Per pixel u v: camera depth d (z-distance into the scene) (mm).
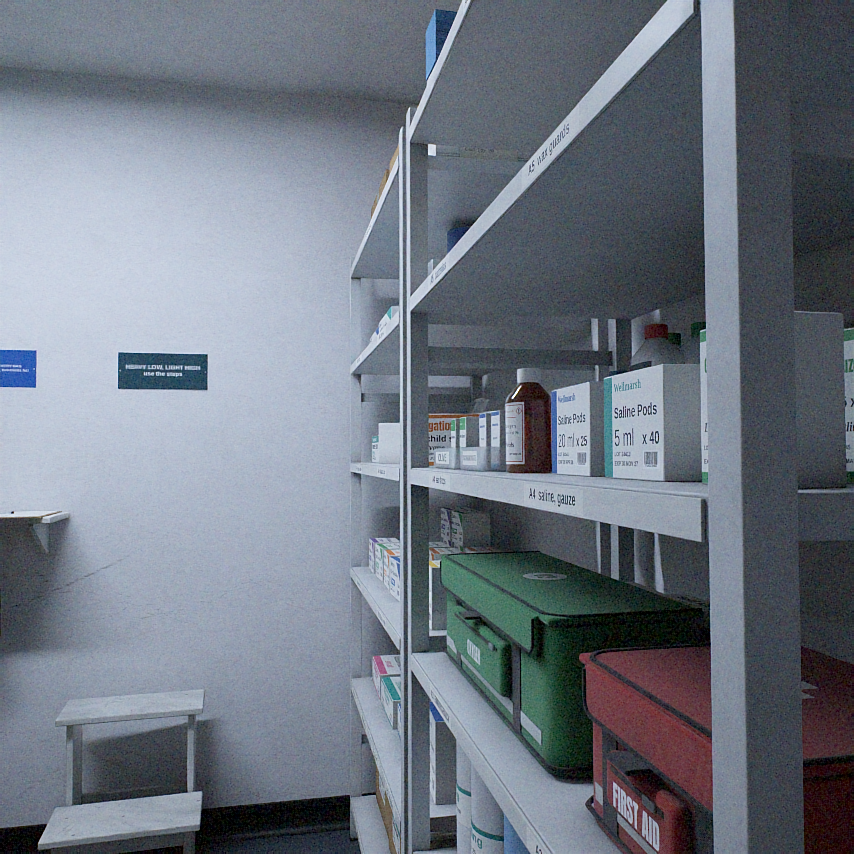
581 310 1414
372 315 2640
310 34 2244
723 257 433
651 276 1146
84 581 2423
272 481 2553
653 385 661
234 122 2564
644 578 1542
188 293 2516
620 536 1499
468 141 1430
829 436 520
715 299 441
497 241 955
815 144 450
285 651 2544
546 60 1137
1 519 2184
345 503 2600
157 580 2468
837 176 735
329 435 2596
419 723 1406
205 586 2498
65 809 2151
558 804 794
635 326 1583
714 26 443
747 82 424
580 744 855
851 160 695
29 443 2403
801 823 416
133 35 2246
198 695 2372
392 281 2658
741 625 416
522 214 848
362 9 2119
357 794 2474
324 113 2627
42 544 2327
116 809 2150
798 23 474
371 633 2605
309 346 2592
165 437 2487
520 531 2314
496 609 1026
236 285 2548
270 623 2537
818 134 451
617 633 867
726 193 431
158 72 2463
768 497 418
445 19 1626
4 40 2270
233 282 2547
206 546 2503
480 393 2601
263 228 2572
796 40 493
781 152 427
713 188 443
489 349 1473
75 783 2221
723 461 433
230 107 2563
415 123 1369
